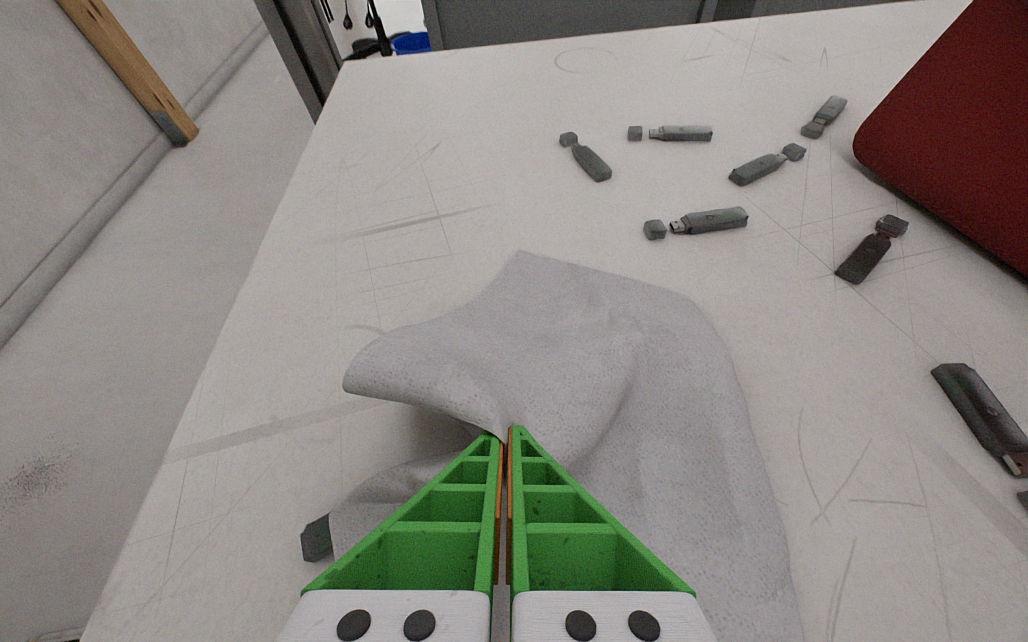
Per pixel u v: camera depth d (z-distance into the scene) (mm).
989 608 142
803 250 253
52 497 941
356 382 133
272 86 2330
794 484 171
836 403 191
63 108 1491
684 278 245
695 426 178
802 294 232
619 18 1184
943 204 253
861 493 167
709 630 56
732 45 453
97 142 1603
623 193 300
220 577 163
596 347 180
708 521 155
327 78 538
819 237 259
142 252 1475
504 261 264
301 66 524
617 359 176
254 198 1642
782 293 234
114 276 1403
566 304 236
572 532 75
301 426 201
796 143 326
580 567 77
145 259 1449
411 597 59
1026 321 212
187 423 206
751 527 152
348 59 2180
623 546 74
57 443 1025
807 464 175
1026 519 158
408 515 81
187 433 203
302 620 55
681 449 176
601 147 341
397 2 3193
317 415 205
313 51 512
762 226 269
